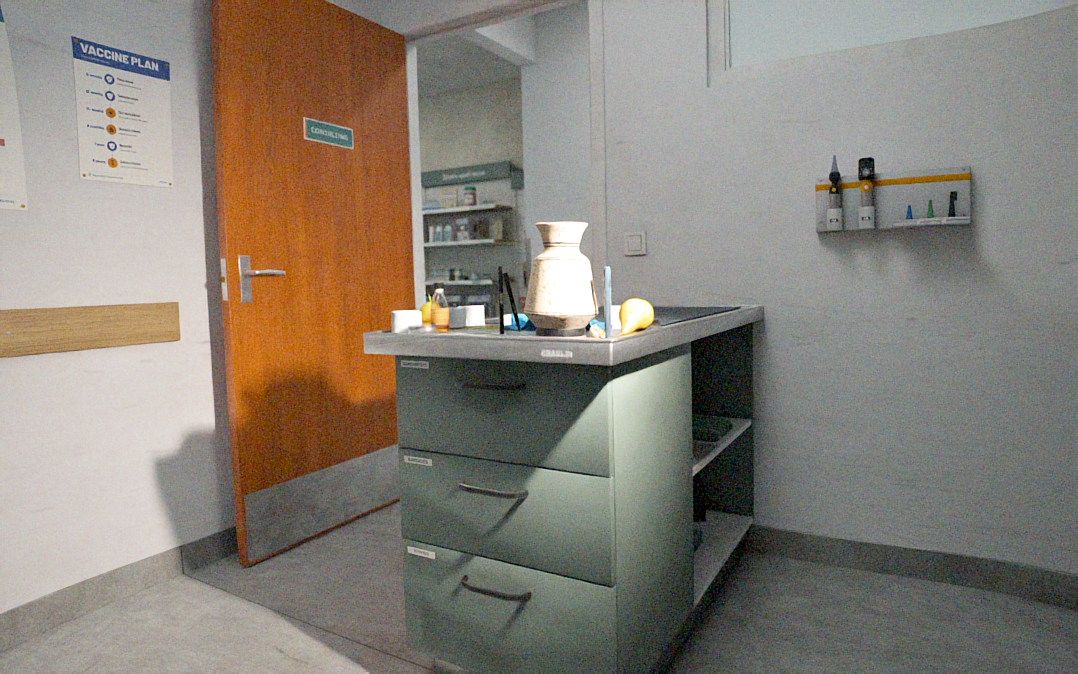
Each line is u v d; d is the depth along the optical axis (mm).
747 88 2195
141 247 2072
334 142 2563
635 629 1328
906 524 2030
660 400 1445
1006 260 1854
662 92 2345
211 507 2288
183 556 2186
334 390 2574
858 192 2004
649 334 1289
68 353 1883
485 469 1362
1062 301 1793
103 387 1970
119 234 2010
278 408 2345
